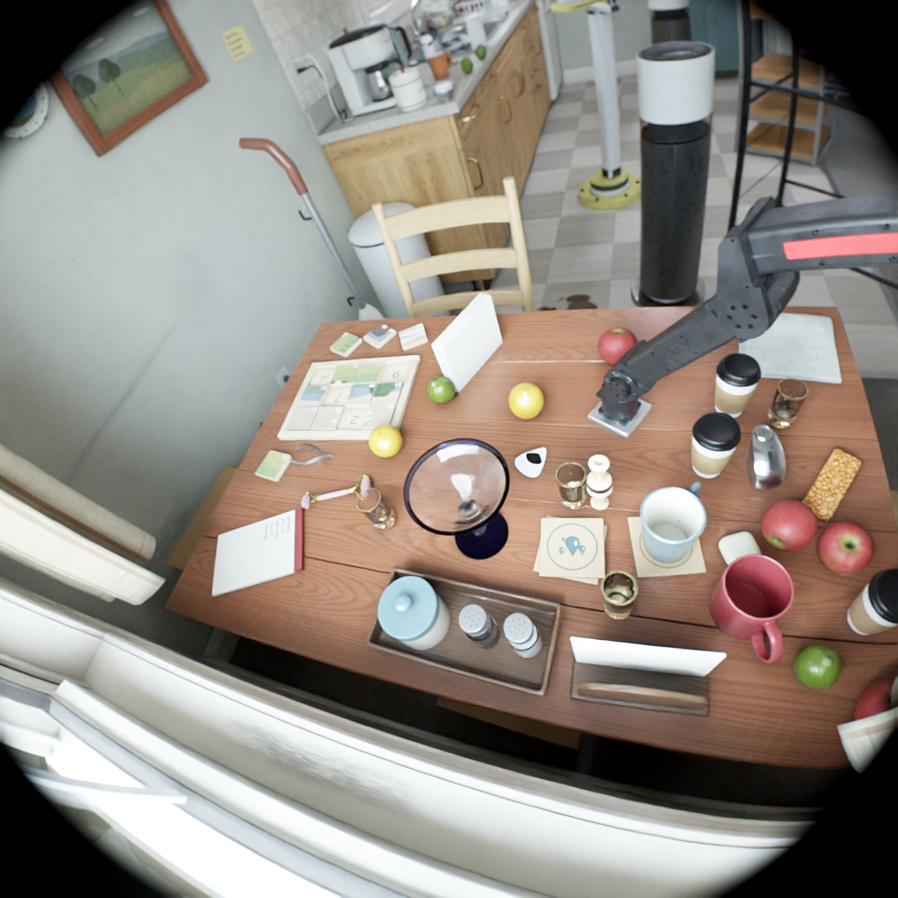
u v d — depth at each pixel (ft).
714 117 9.332
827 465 2.109
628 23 10.912
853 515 1.978
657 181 5.038
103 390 3.749
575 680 1.928
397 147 5.943
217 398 4.917
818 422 2.294
